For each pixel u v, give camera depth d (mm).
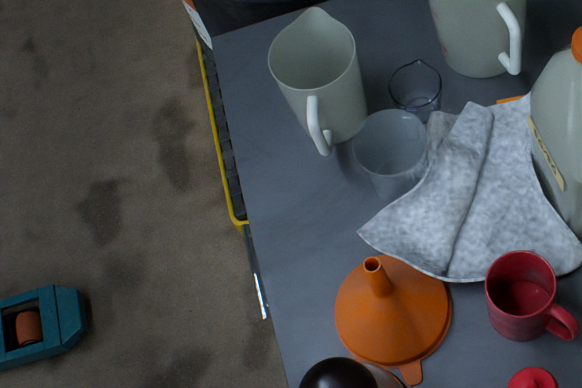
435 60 1262
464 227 1126
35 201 2154
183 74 2333
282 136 1209
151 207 2139
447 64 1258
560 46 1268
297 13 1312
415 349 1033
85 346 1961
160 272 2052
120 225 2116
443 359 1051
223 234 2098
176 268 2057
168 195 2154
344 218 1146
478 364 1046
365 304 1016
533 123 1029
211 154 2208
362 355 1036
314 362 1052
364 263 944
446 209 1120
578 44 946
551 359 1047
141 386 1913
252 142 1205
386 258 1083
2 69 2369
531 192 1150
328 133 1154
